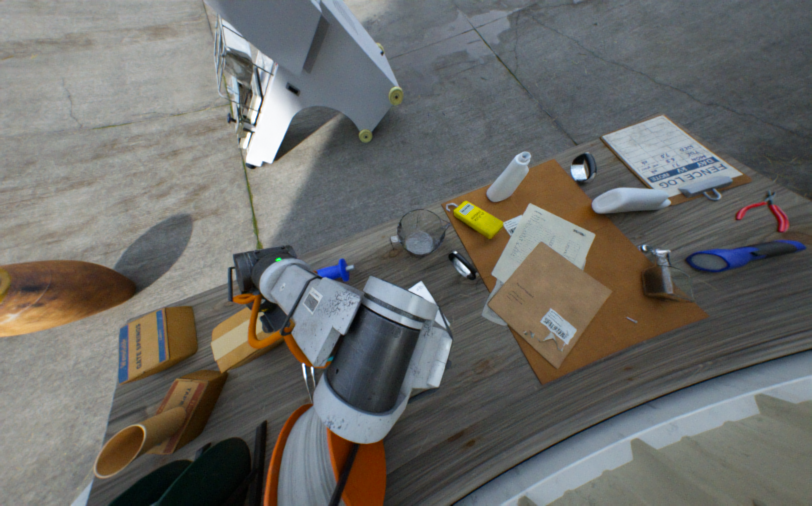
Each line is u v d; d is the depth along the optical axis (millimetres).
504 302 536
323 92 1409
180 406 457
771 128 1706
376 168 1765
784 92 1805
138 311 1423
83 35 2397
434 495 357
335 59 1269
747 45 1992
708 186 620
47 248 1600
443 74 2139
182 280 1483
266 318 367
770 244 545
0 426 1266
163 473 396
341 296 147
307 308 164
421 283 561
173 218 1658
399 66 2209
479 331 523
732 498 301
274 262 232
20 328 1151
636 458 352
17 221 1678
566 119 1859
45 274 1174
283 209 1655
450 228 625
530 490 344
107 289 1301
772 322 467
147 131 1973
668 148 683
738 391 390
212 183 1765
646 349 485
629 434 367
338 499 246
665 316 520
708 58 1981
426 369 170
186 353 512
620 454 357
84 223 1662
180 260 1535
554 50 2167
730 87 1859
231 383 508
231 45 1242
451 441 442
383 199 1654
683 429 367
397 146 1841
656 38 2114
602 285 544
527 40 2243
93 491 466
